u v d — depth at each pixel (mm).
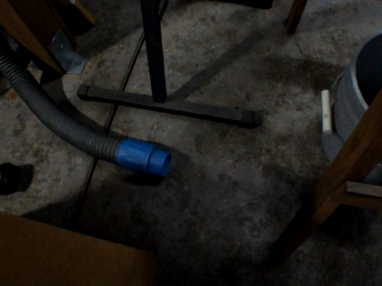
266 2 830
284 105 711
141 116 740
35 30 671
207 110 693
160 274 584
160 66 631
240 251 587
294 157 655
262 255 579
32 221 206
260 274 565
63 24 768
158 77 655
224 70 770
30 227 194
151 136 714
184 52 808
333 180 321
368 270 543
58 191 681
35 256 197
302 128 681
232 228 608
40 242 202
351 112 473
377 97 243
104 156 649
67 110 772
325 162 642
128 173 682
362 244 564
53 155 722
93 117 754
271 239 590
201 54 799
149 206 645
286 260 570
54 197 676
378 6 812
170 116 731
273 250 581
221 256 587
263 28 816
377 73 587
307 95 715
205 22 847
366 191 273
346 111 499
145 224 630
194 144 694
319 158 648
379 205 292
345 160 296
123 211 646
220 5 870
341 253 562
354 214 590
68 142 685
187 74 777
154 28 566
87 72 818
